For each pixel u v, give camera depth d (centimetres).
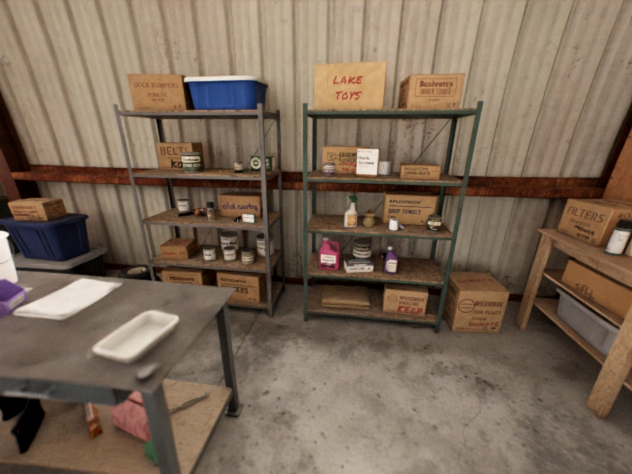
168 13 260.9
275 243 324.5
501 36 231.1
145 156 311.4
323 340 240.5
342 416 174.5
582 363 219.1
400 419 172.9
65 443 139.3
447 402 184.3
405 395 189.0
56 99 304.7
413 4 232.1
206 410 153.8
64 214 306.6
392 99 257.3
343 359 219.8
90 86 296.2
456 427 168.7
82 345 111.6
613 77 230.7
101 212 348.1
